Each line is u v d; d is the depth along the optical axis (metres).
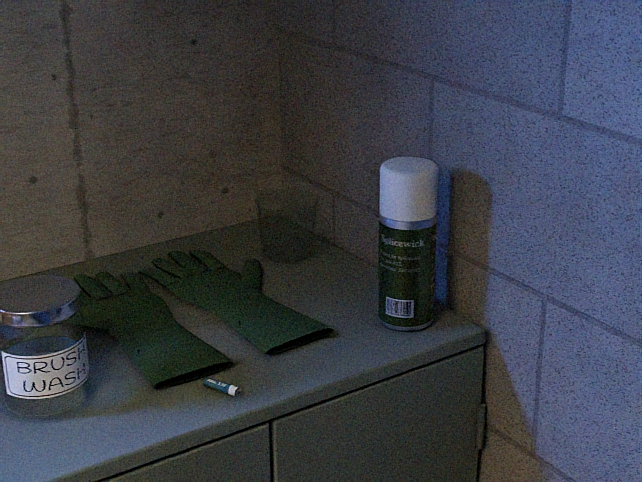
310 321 1.264
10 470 1.009
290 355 1.211
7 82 1.329
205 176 1.531
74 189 1.424
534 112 1.133
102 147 1.428
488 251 1.246
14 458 1.028
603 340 1.123
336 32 1.404
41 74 1.349
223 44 1.480
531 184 1.161
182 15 1.432
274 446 1.139
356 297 1.348
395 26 1.298
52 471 1.007
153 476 1.060
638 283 1.065
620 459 1.141
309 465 1.176
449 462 1.307
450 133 1.256
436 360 1.236
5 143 1.352
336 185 1.485
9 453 1.035
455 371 1.260
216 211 1.561
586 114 1.073
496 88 1.174
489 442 1.325
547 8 1.085
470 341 1.257
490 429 1.318
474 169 1.234
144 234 1.506
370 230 1.440
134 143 1.452
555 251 1.153
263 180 1.589
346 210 1.478
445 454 1.298
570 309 1.154
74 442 1.052
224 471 1.110
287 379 1.161
